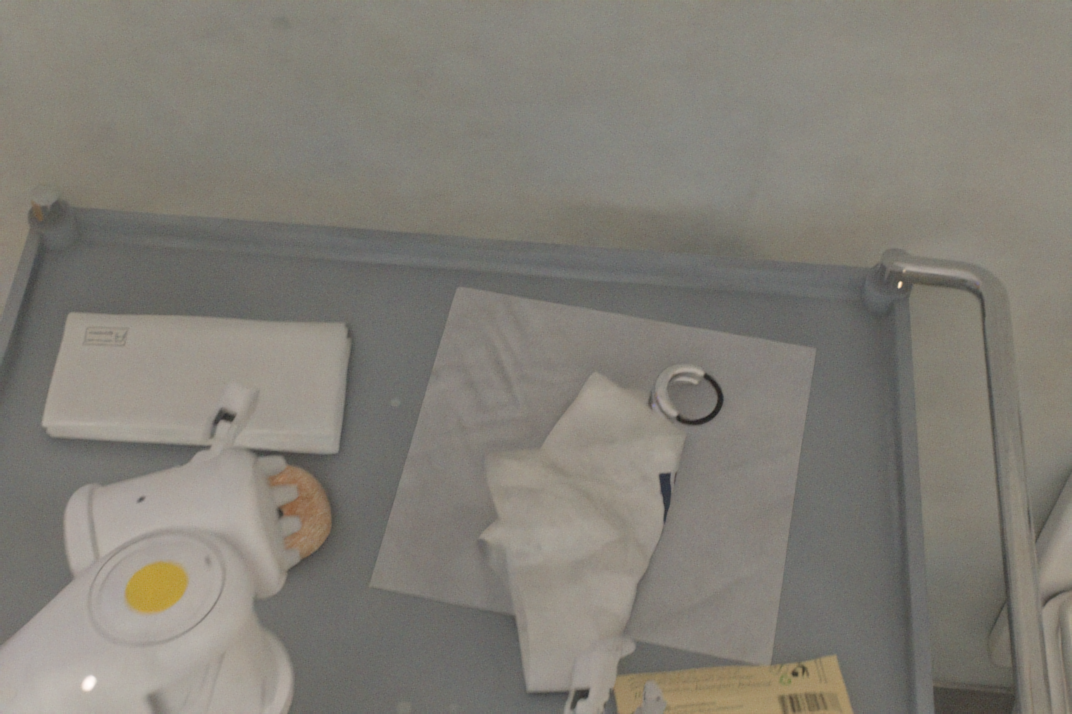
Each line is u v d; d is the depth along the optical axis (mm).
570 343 1437
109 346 1405
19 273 1458
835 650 1273
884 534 1329
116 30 1430
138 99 1490
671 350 1432
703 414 1394
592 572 1277
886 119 1416
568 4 1358
